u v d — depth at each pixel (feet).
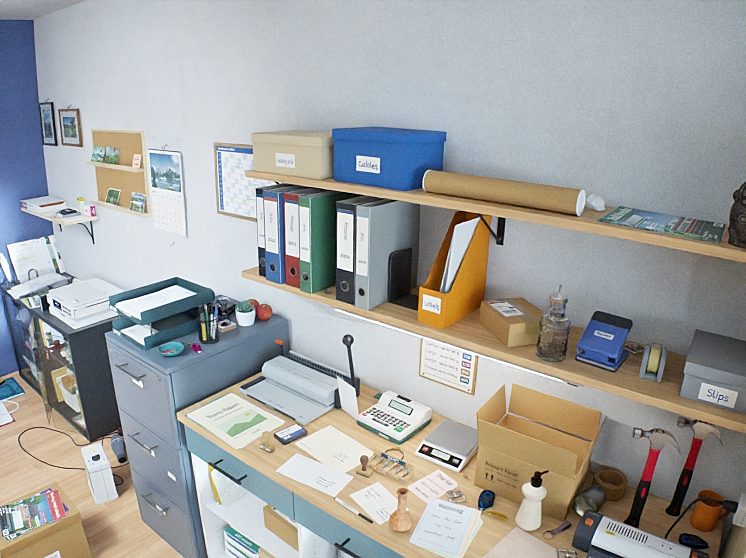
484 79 5.172
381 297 5.667
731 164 4.014
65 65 10.419
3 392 11.565
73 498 8.576
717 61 3.875
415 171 5.194
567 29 4.558
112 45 9.106
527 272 5.407
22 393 11.622
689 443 4.744
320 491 5.154
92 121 10.150
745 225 3.436
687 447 4.764
